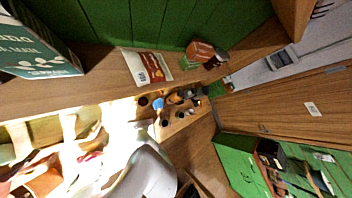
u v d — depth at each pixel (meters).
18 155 0.370
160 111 0.727
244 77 1.521
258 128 1.547
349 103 0.891
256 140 1.519
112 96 0.260
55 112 0.203
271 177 1.227
